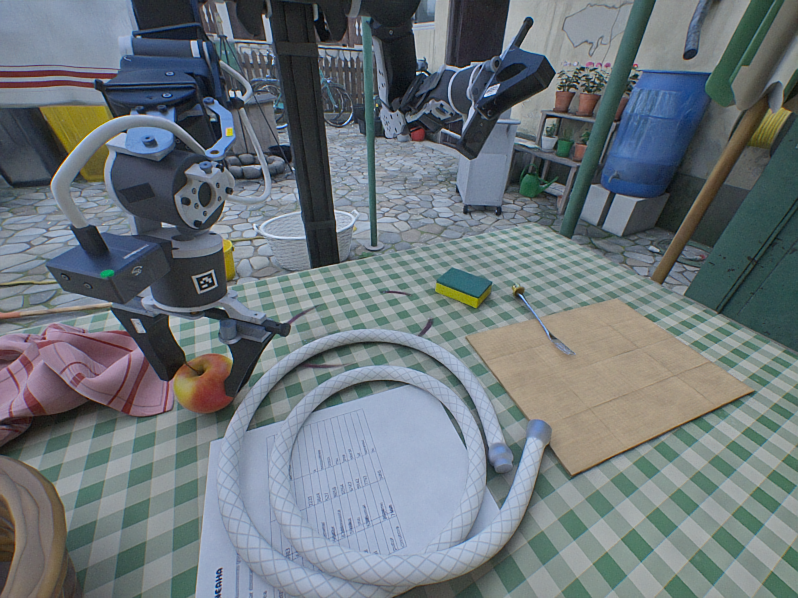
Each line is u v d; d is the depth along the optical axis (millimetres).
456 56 4768
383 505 288
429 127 606
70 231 2305
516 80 380
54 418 340
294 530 251
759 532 285
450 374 414
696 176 2566
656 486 313
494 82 414
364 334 443
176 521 271
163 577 242
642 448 344
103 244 208
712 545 275
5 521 209
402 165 4211
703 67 2372
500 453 308
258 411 358
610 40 2848
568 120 3366
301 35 498
